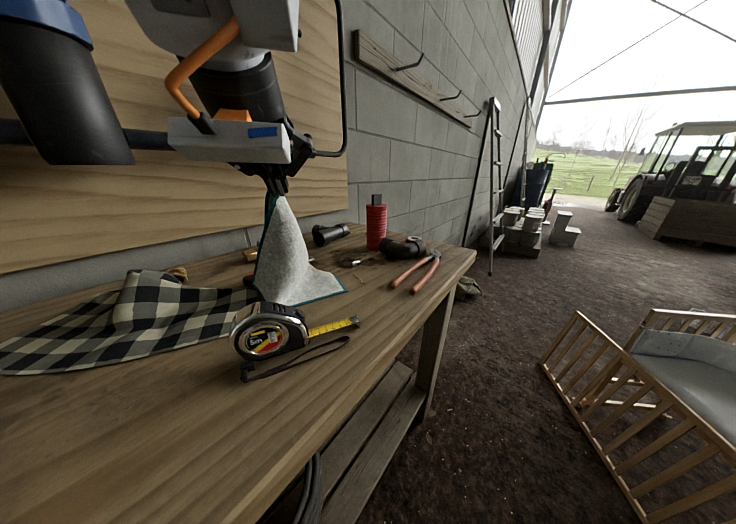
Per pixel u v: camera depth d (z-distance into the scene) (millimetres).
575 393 1092
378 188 1047
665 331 765
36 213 325
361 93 799
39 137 260
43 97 246
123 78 356
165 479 156
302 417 200
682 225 3654
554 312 1739
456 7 1152
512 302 1860
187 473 160
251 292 369
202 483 155
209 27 129
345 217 919
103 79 340
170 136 162
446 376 1173
